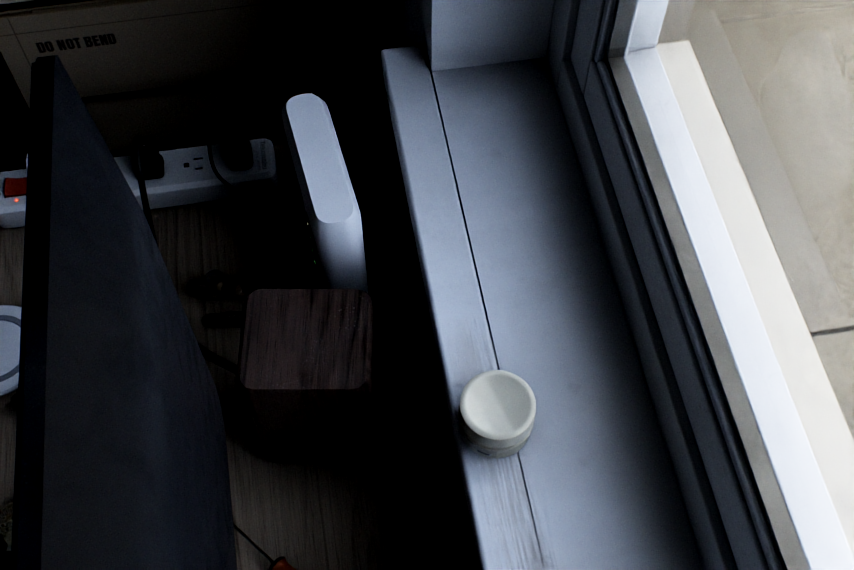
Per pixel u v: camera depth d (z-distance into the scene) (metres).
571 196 0.810
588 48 0.771
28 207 0.413
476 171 0.823
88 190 0.436
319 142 0.838
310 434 0.833
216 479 0.563
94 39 1.136
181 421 0.476
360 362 0.771
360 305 0.796
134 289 0.436
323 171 0.822
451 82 0.872
